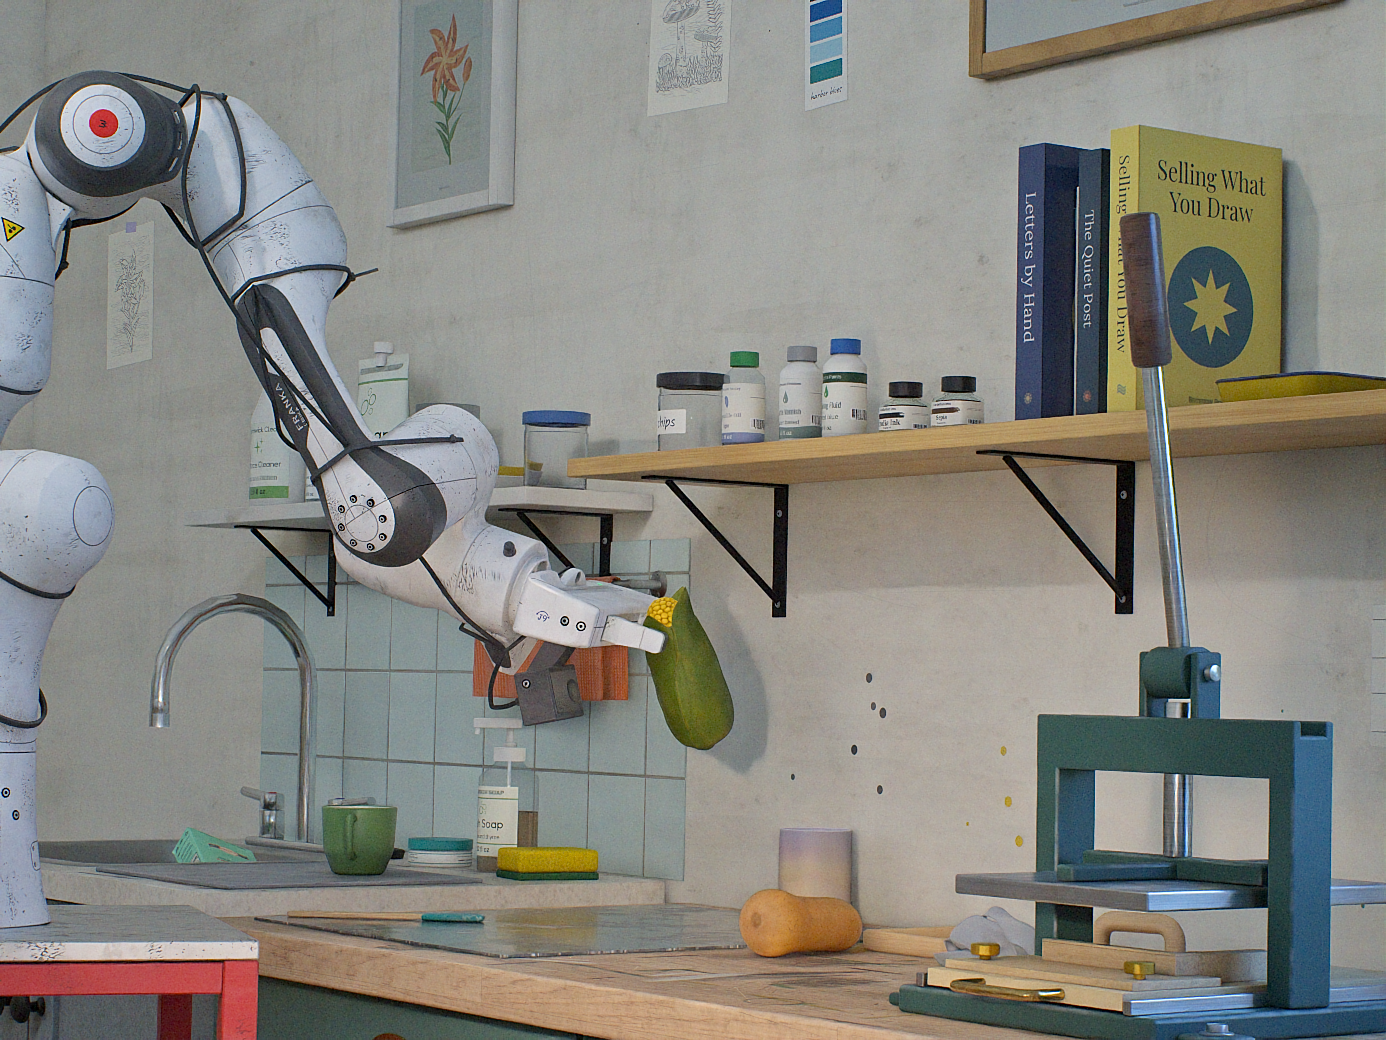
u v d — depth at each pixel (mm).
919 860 3001
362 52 3964
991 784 2922
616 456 3083
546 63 3609
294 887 3098
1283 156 2655
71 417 4628
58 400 4668
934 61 3039
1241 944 2652
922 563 3018
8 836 2496
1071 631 2842
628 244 3455
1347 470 2580
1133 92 2809
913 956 2676
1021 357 2644
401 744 3799
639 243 3437
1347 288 2589
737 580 3261
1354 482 2573
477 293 3709
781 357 3217
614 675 3377
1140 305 2190
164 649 3666
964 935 2557
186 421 4319
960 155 3001
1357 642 2562
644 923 2946
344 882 3131
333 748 3935
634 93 3459
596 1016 2363
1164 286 2195
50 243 2561
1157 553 2757
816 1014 2184
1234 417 2399
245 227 2575
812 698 3148
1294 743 2094
